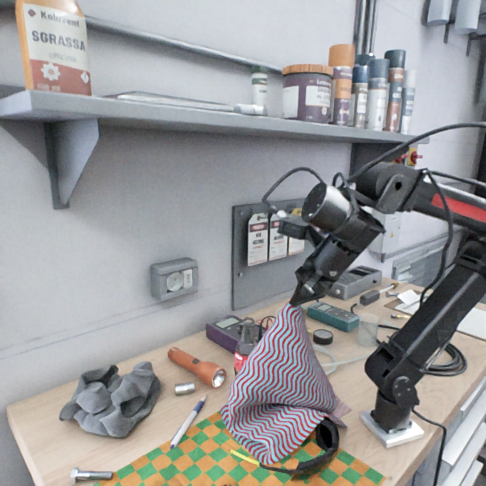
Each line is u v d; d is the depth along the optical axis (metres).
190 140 0.869
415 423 0.690
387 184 0.503
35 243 0.683
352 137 0.923
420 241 2.015
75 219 0.724
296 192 1.184
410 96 1.183
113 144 0.746
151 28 0.751
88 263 0.760
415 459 0.615
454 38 1.779
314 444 0.632
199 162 0.900
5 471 0.731
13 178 0.638
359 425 0.681
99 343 0.814
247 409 0.670
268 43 0.974
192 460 0.593
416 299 1.272
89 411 0.643
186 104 0.597
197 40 0.828
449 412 0.725
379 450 0.625
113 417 0.617
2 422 0.708
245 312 1.132
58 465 0.577
